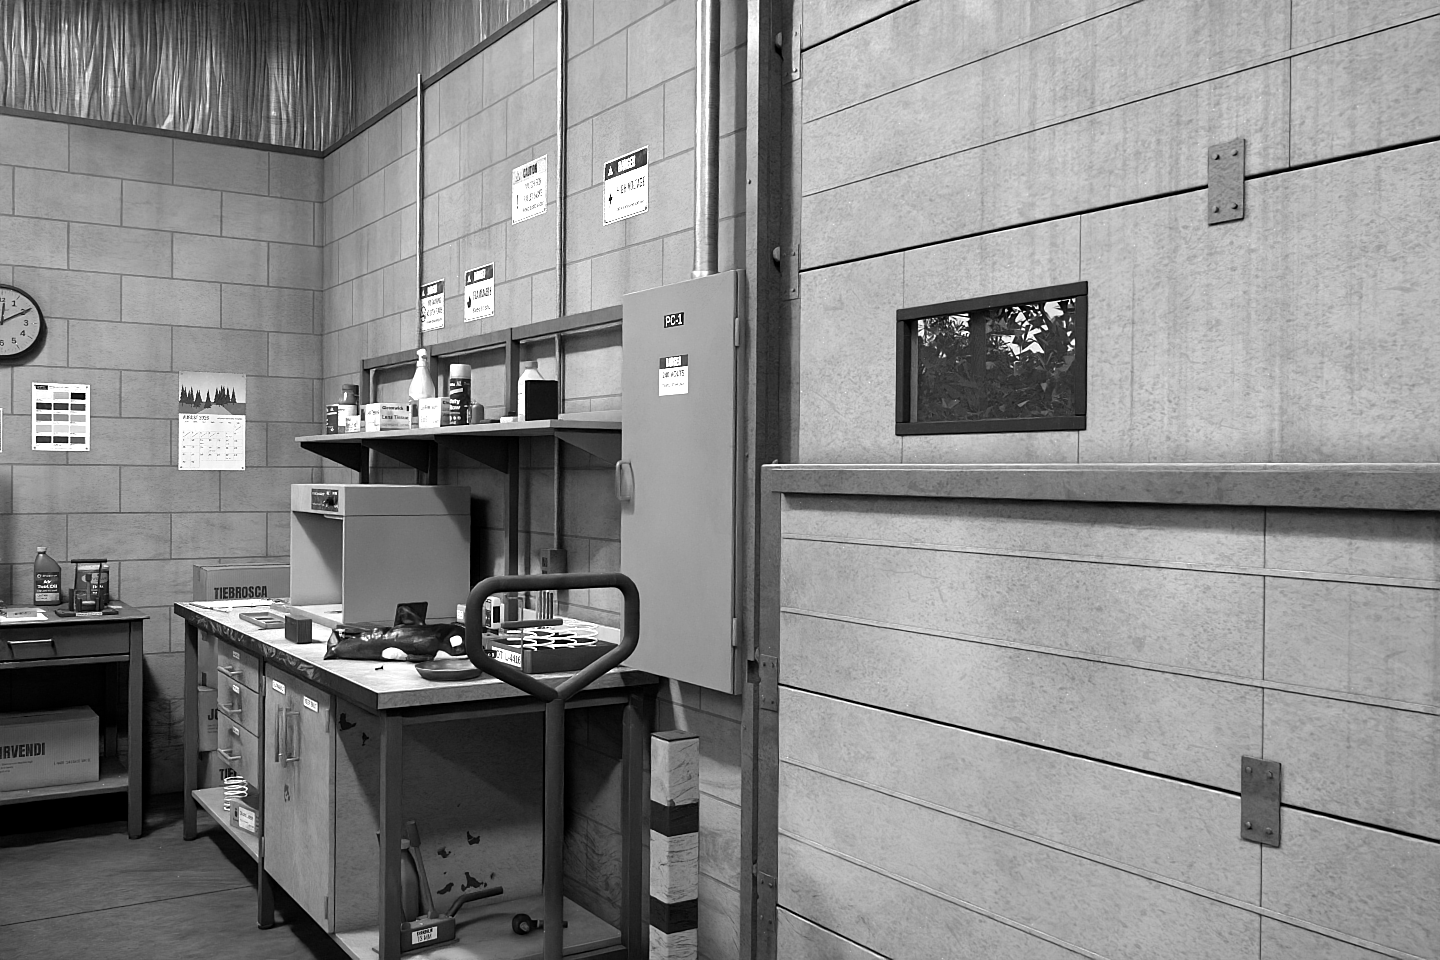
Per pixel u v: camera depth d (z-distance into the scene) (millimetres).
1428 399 1685
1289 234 1850
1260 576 1834
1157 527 1981
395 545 4187
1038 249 2247
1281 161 1861
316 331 6025
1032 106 2260
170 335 5682
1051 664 2157
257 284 5879
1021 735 2212
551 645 3514
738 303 2890
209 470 5775
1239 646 1862
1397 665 1669
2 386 5335
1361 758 1709
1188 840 1932
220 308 5794
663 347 3136
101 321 5533
